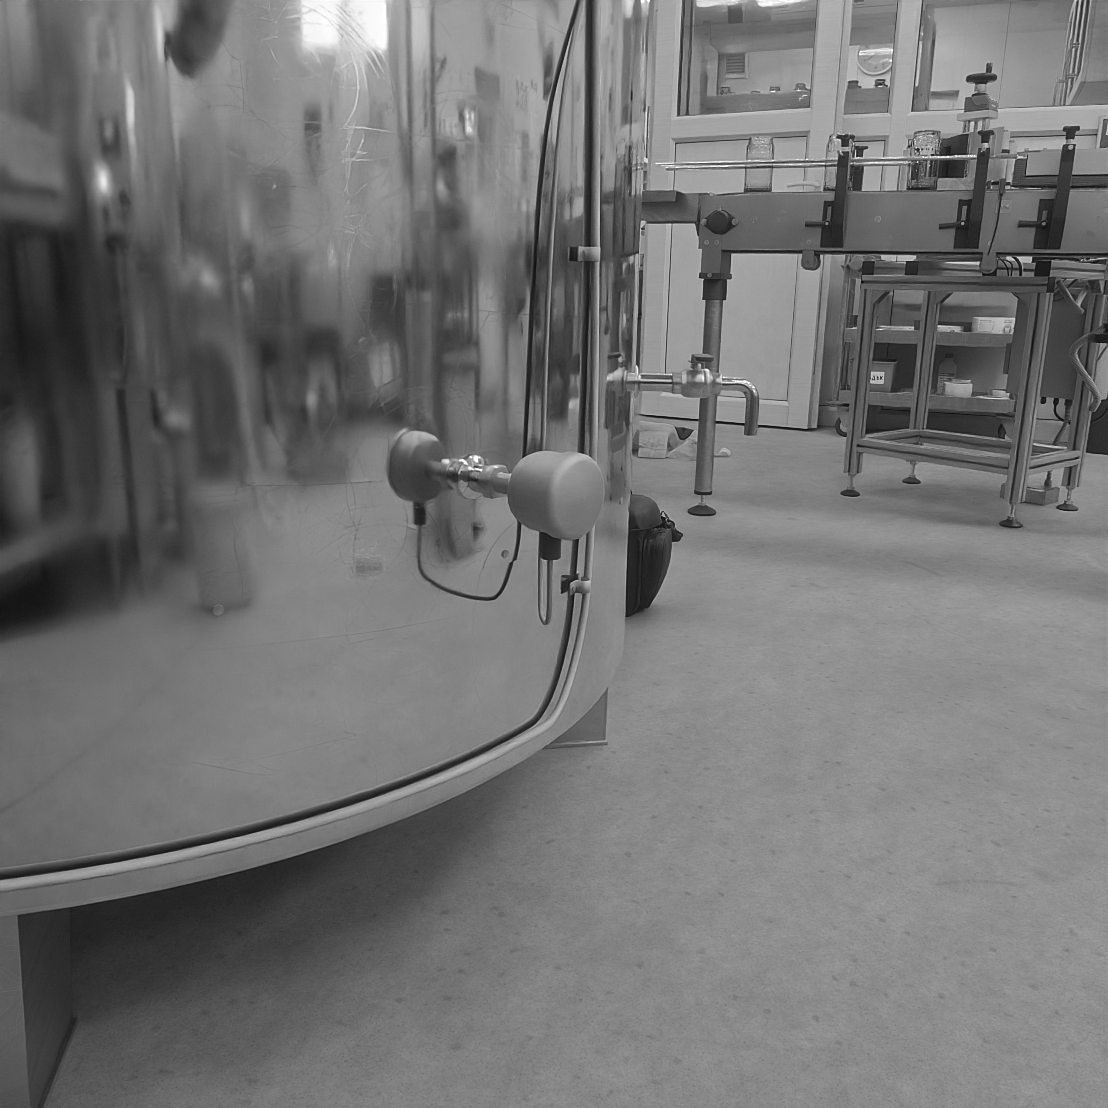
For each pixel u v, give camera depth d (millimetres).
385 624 761
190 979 895
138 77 585
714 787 1263
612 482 1013
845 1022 859
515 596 863
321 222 662
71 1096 763
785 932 979
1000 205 2293
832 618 1928
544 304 829
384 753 786
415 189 702
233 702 703
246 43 611
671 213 2594
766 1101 773
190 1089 773
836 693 1567
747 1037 840
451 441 770
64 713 655
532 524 728
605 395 961
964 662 1711
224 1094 769
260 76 619
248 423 664
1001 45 7025
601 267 912
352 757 767
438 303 735
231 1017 850
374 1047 820
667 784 1268
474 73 720
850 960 940
